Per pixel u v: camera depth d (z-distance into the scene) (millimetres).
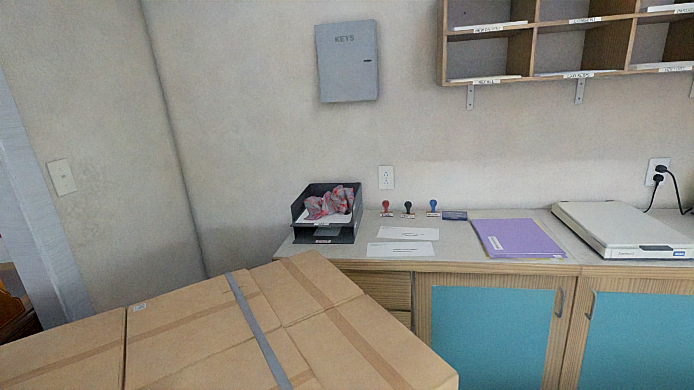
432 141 1489
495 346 1228
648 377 1164
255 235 1811
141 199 1493
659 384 1166
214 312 818
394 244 1281
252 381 617
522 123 1402
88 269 1245
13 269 1487
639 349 1135
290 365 647
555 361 1208
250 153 1657
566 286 1106
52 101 1126
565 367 1209
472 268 1126
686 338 1094
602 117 1345
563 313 1140
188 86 1597
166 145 1649
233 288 900
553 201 1486
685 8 956
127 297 1414
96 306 1275
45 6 1108
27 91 1053
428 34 1352
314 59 1459
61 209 1152
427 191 1569
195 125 1657
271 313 798
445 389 604
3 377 669
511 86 1364
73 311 1171
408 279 1198
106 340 750
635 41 1235
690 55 1111
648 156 1363
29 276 1126
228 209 1786
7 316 1121
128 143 1428
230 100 1584
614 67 1075
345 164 1593
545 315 1152
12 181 1010
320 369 644
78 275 1190
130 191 1435
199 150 1699
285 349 686
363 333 727
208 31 1496
